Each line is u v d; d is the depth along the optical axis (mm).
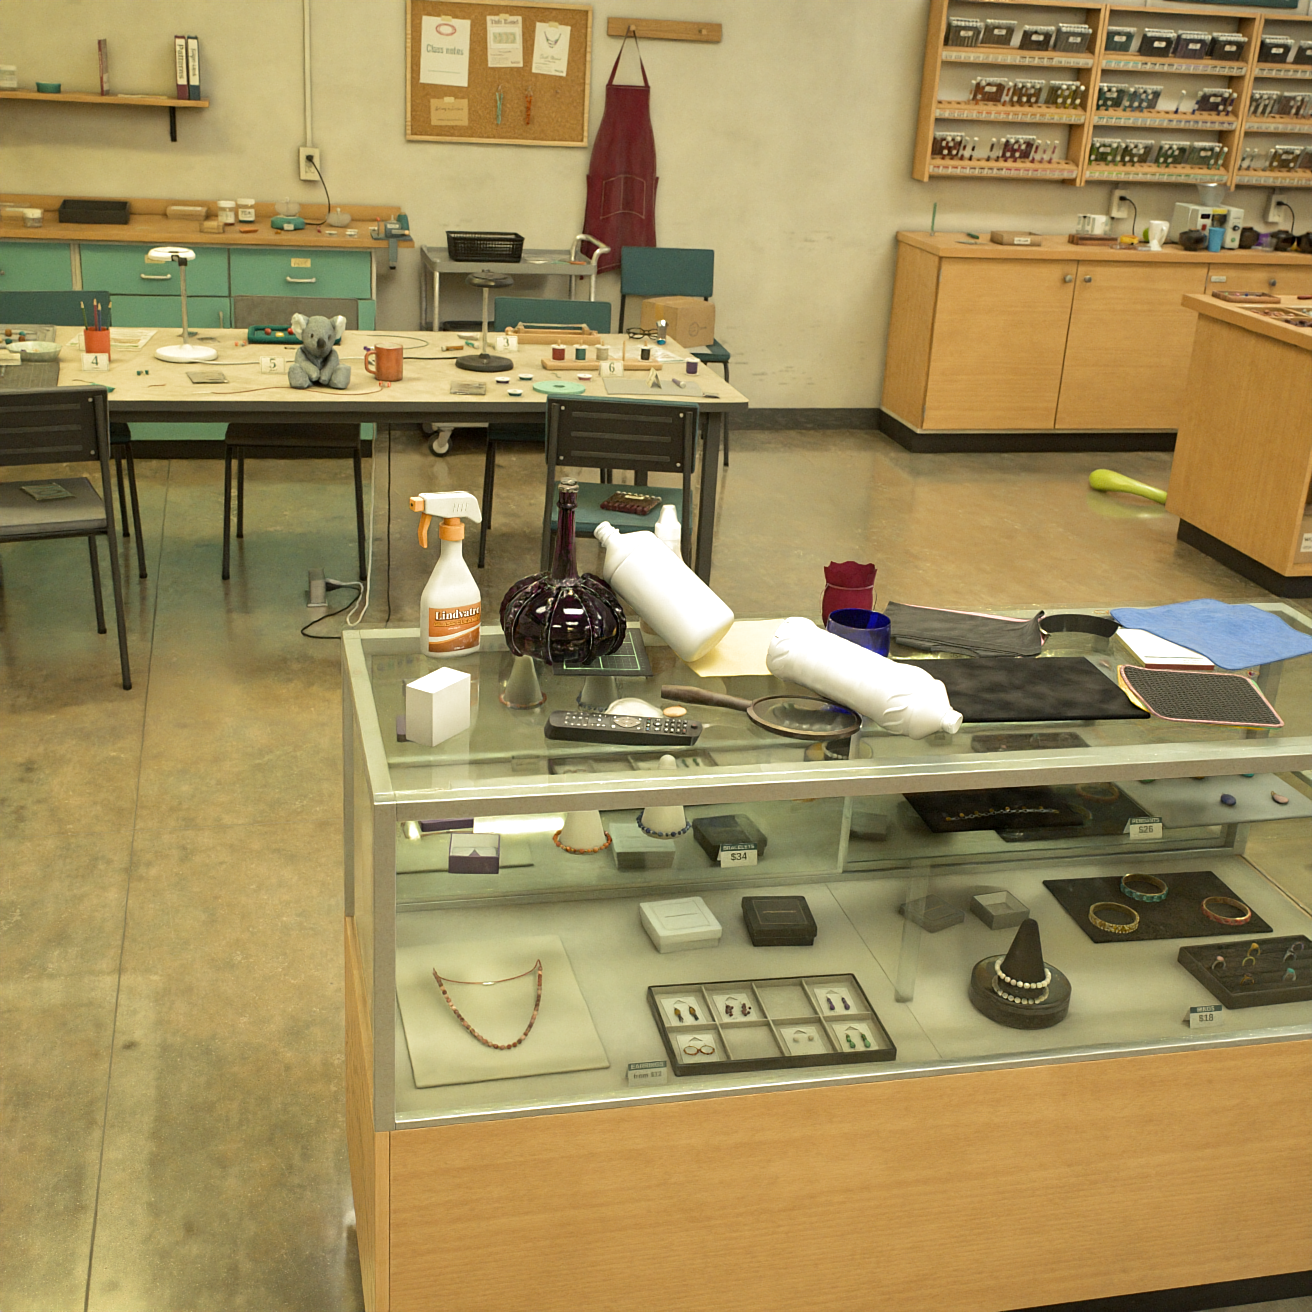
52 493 4501
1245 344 5879
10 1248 2524
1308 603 5763
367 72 6739
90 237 6200
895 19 7157
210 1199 2647
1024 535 6336
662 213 7220
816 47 7121
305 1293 2470
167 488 6268
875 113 7282
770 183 7284
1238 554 6029
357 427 5401
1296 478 5622
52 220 6405
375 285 6553
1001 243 7215
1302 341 5497
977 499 6775
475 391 4705
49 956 3268
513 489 6526
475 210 7032
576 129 6998
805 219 7378
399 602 5255
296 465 6668
